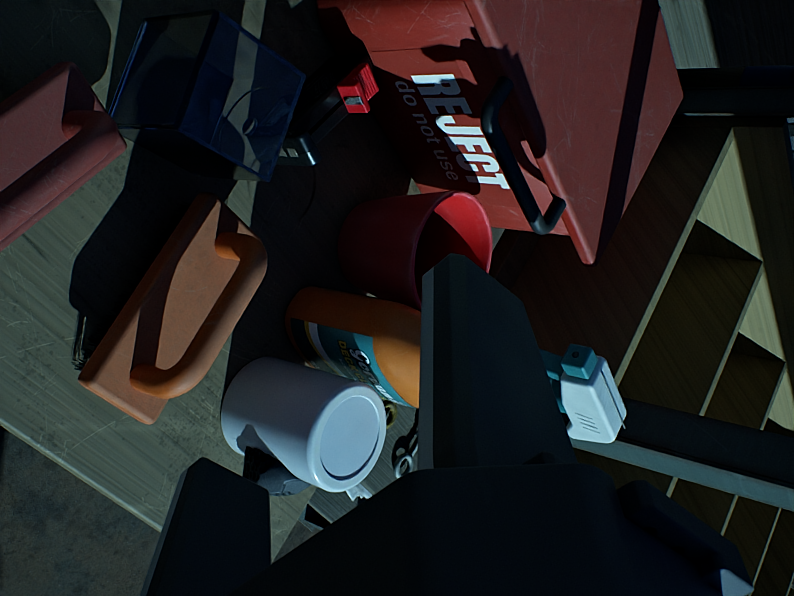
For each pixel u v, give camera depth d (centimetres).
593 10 62.8
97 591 158.7
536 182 66.2
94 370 50.5
